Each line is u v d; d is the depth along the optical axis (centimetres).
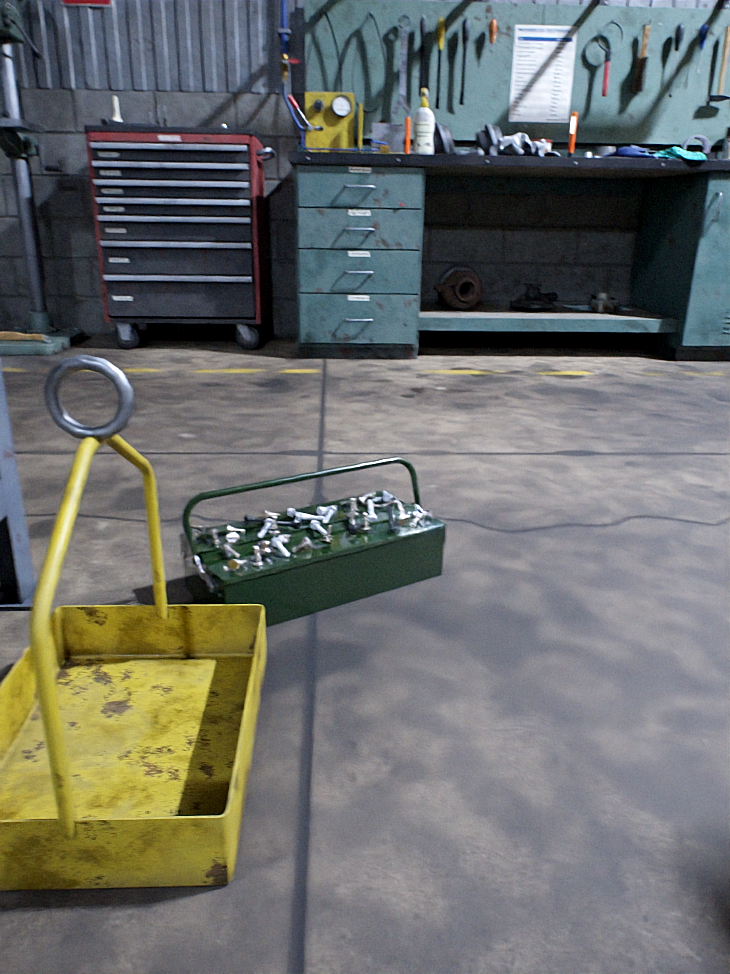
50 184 367.5
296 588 116.8
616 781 85.2
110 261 333.9
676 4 351.0
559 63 354.0
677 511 165.2
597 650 111.2
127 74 352.6
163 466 189.8
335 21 344.1
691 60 356.0
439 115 359.9
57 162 364.2
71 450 201.5
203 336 395.1
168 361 326.2
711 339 337.7
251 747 87.8
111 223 328.3
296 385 283.4
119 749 88.6
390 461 135.5
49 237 376.6
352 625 117.0
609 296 359.9
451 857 74.7
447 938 66.3
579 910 69.2
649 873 73.2
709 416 246.8
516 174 353.9
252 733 89.0
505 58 352.4
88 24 344.1
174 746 89.2
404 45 344.2
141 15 344.4
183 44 348.5
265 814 79.7
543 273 392.5
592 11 347.0
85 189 369.0
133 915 68.0
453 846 76.0
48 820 67.3
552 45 351.2
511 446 210.9
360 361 332.7
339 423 231.9
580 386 288.9
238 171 322.9
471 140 364.6
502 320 338.6
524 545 146.7
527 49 351.4
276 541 119.8
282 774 85.5
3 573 124.4
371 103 356.8
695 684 103.3
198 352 348.7
